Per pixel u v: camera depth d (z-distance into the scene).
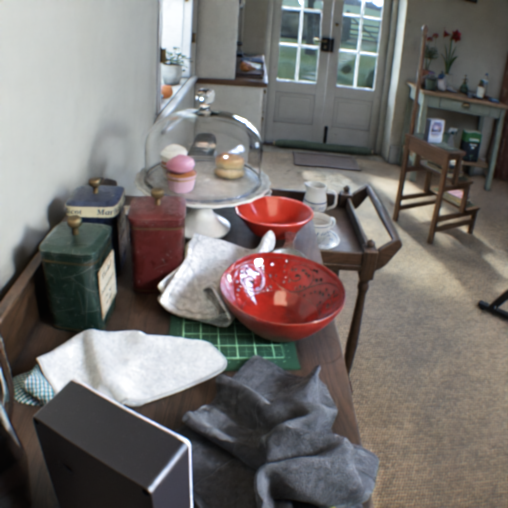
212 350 0.651
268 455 0.458
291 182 3.916
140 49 1.366
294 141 4.728
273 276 0.761
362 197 1.623
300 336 0.633
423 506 1.404
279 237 0.929
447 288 2.630
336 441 0.454
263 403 0.525
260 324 0.613
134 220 0.713
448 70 4.124
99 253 0.632
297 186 3.847
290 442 0.462
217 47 2.728
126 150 1.322
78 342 0.623
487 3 3.928
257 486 0.415
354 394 1.872
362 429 1.709
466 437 1.667
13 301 0.590
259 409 0.525
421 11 4.009
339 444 0.446
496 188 4.318
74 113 0.879
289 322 0.717
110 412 0.360
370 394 1.874
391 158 4.607
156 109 1.722
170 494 0.332
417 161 3.264
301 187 3.834
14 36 0.591
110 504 0.342
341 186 3.929
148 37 1.455
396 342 2.180
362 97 4.672
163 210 0.735
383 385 1.923
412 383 1.937
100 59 1.000
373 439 1.666
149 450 0.332
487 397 1.859
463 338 2.223
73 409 0.358
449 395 1.873
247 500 0.453
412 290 2.590
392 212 3.537
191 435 0.523
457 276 2.758
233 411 0.557
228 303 0.639
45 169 0.765
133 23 1.247
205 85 2.826
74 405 0.362
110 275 0.690
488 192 4.183
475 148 4.181
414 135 3.119
